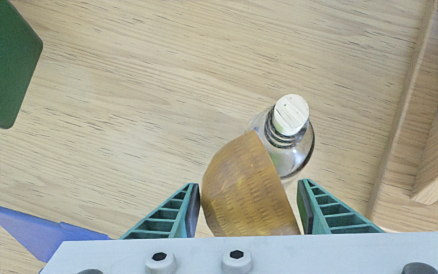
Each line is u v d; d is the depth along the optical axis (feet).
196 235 0.832
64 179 0.826
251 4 0.816
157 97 0.821
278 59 0.820
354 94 0.824
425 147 0.769
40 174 0.825
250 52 0.819
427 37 0.770
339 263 0.219
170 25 0.816
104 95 0.820
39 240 0.641
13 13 0.696
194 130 0.824
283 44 0.819
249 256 0.215
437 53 0.771
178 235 0.378
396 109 0.818
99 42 0.816
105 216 0.829
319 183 0.830
